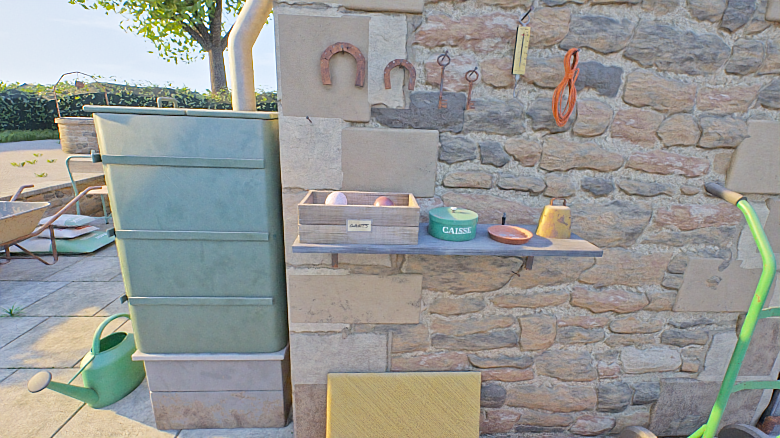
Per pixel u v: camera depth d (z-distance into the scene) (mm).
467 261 1252
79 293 2533
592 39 1073
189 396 1445
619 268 1297
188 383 1428
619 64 1107
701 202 1256
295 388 1359
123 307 2380
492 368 1393
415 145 1125
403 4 1009
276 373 1438
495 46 1069
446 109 1102
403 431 1359
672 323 1398
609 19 1063
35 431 1459
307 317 1275
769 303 1378
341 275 1237
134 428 1491
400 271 1254
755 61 1117
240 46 1194
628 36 1077
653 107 1147
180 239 1235
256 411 1486
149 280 1272
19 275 2759
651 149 1190
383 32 1026
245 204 1214
